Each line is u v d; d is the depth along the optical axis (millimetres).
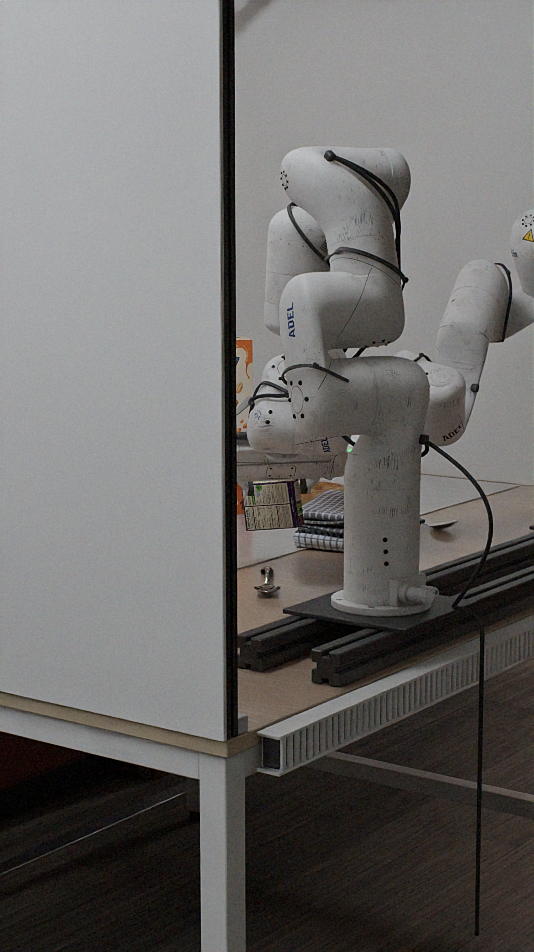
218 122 1738
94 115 1829
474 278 2885
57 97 1855
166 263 1799
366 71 3472
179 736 1884
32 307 1916
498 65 3303
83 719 1963
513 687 4964
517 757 4362
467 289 2873
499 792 3473
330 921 3399
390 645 2120
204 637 1837
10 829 3884
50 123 1865
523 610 2400
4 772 3811
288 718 1932
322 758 3705
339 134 3528
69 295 1882
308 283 2141
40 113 1871
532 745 4454
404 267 3481
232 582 1829
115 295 1845
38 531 1956
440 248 3428
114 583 1900
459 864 3680
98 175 1836
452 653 2196
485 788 3496
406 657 2154
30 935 3338
